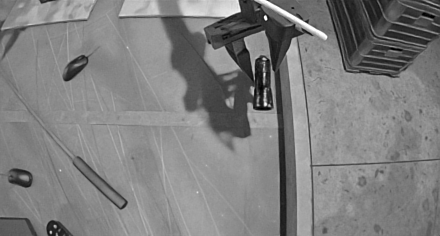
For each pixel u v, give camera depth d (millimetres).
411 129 1274
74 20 615
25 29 621
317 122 1281
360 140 1251
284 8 267
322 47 1437
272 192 481
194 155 503
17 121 521
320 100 1322
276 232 455
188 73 562
